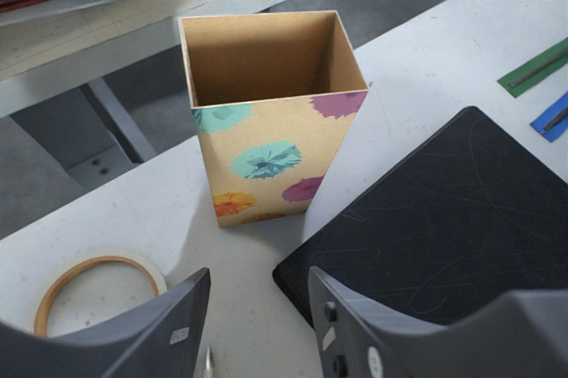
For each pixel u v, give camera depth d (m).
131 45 0.362
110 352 0.055
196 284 0.112
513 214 0.271
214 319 0.241
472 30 0.430
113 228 0.259
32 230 0.250
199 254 0.260
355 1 1.629
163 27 0.371
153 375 0.074
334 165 0.312
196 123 0.135
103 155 0.638
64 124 0.529
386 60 0.384
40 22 0.337
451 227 0.258
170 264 0.253
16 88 0.317
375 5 1.638
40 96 0.339
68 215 0.259
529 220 0.271
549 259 0.258
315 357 0.240
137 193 0.274
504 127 0.364
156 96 1.226
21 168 1.039
